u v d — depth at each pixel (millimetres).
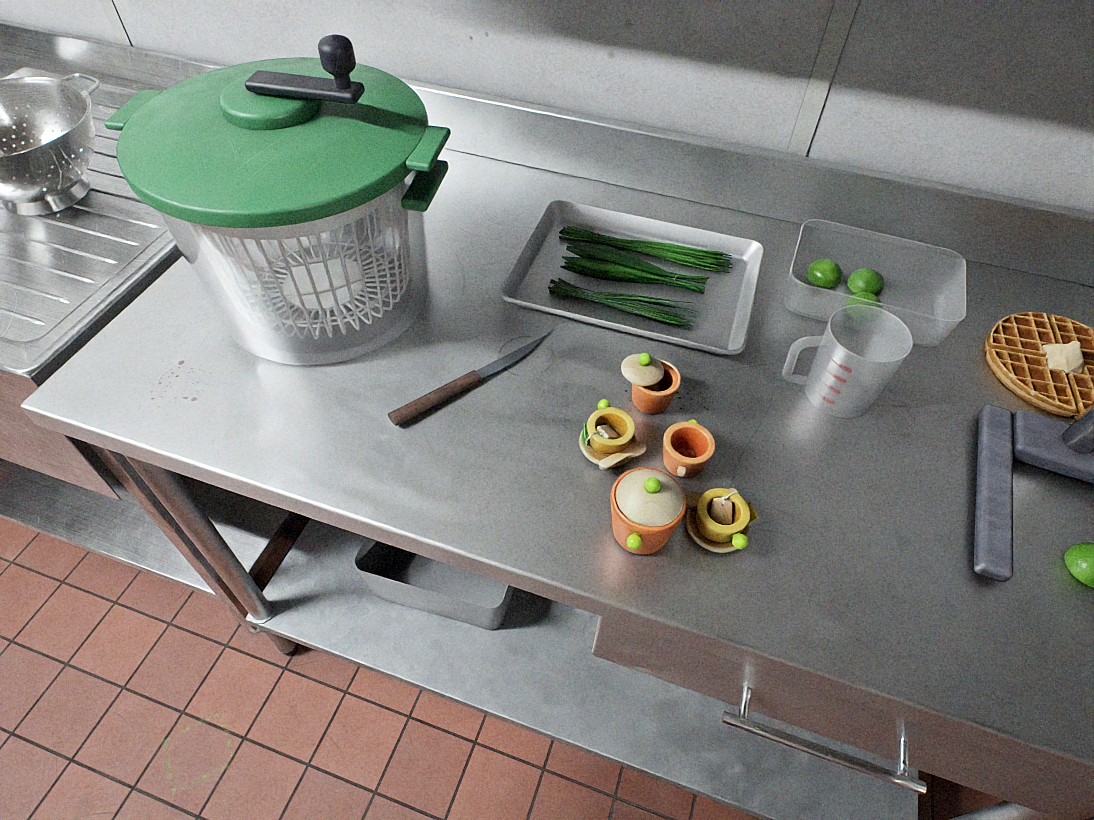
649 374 785
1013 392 856
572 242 988
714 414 823
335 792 1366
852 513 740
